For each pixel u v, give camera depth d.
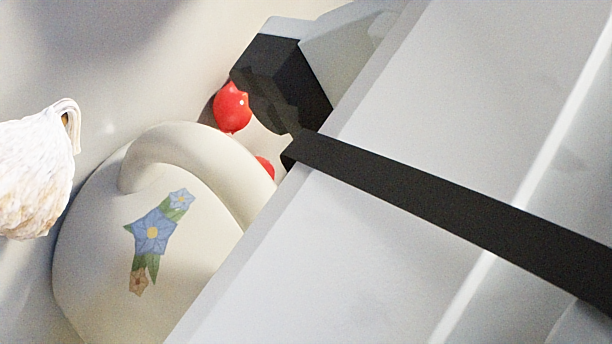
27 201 0.210
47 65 0.222
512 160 0.083
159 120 0.269
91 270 0.248
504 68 0.091
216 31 0.264
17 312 0.272
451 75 0.097
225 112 0.274
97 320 0.249
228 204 0.197
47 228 0.226
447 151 0.090
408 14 0.111
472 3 0.101
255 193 0.194
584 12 0.086
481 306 0.078
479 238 0.067
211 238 0.229
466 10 0.101
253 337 0.095
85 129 0.247
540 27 0.090
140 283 0.234
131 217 0.242
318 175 0.104
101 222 0.247
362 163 0.093
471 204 0.071
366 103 0.105
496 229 0.066
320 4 0.297
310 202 0.102
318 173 0.104
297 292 0.095
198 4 0.251
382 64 0.108
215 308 0.103
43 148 0.208
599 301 0.052
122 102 0.252
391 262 0.087
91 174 0.260
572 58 0.084
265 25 0.155
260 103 0.159
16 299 0.268
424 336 0.079
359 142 0.102
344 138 0.104
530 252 0.061
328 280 0.092
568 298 0.071
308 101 0.148
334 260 0.093
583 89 0.082
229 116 0.275
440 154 0.091
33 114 0.229
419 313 0.081
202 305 0.106
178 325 0.107
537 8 0.092
